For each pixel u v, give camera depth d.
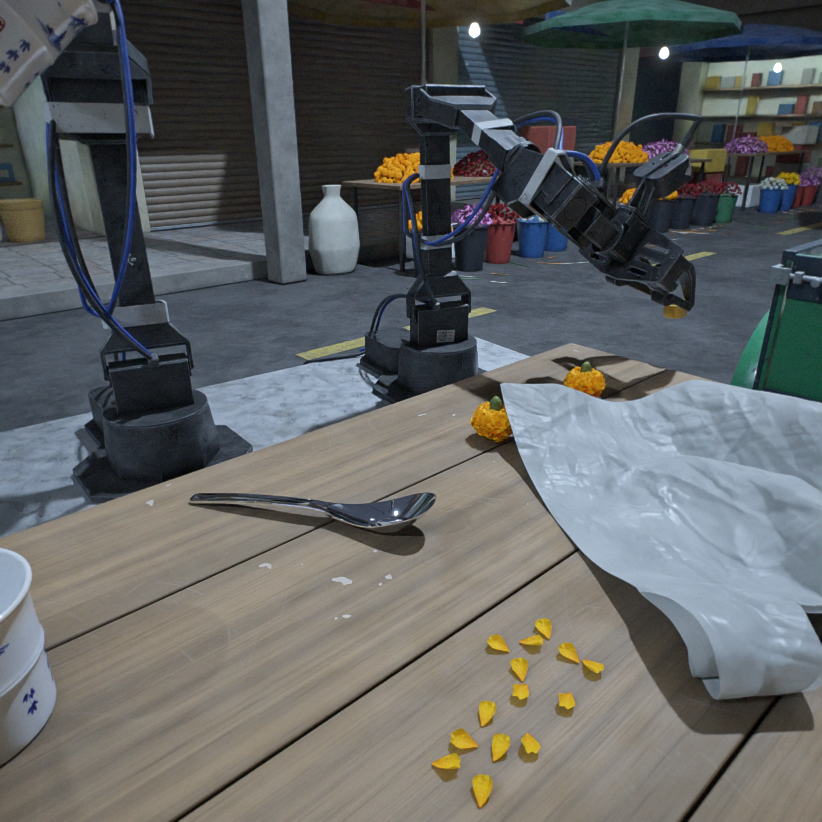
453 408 0.664
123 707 0.321
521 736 0.304
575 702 0.322
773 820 0.267
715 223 7.676
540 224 5.538
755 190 9.122
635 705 0.320
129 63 0.639
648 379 0.737
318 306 4.167
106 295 4.241
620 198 7.505
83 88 0.655
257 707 0.321
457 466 0.549
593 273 5.062
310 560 0.430
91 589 0.404
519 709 0.319
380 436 0.604
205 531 0.462
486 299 4.309
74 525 0.470
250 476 0.536
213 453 0.828
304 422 0.947
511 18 6.238
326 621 0.377
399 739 0.303
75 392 2.814
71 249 0.651
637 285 0.799
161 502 0.499
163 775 0.287
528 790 0.280
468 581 0.409
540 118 0.755
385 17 6.418
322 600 0.393
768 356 1.544
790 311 1.467
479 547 0.442
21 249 5.516
